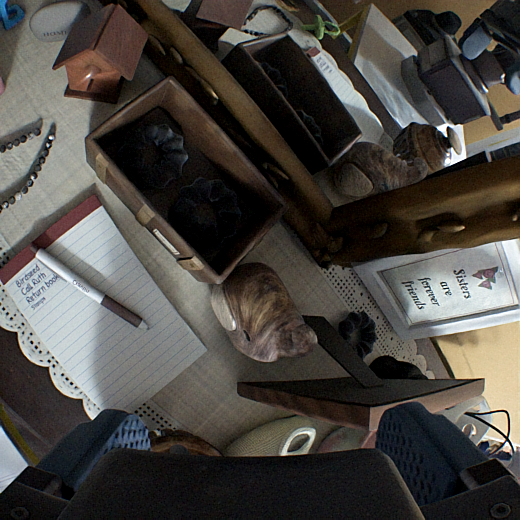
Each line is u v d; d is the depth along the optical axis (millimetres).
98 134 245
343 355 329
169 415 324
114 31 220
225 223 331
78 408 282
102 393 290
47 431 263
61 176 282
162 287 327
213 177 346
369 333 424
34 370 265
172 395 327
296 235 396
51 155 276
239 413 359
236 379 359
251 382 355
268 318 283
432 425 75
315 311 406
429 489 58
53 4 216
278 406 280
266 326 282
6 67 241
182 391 332
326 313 413
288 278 390
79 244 287
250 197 346
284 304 291
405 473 75
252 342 290
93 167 286
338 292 422
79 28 221
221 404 350
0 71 238
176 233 273
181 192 318
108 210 305
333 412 215
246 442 331
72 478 55
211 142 311
